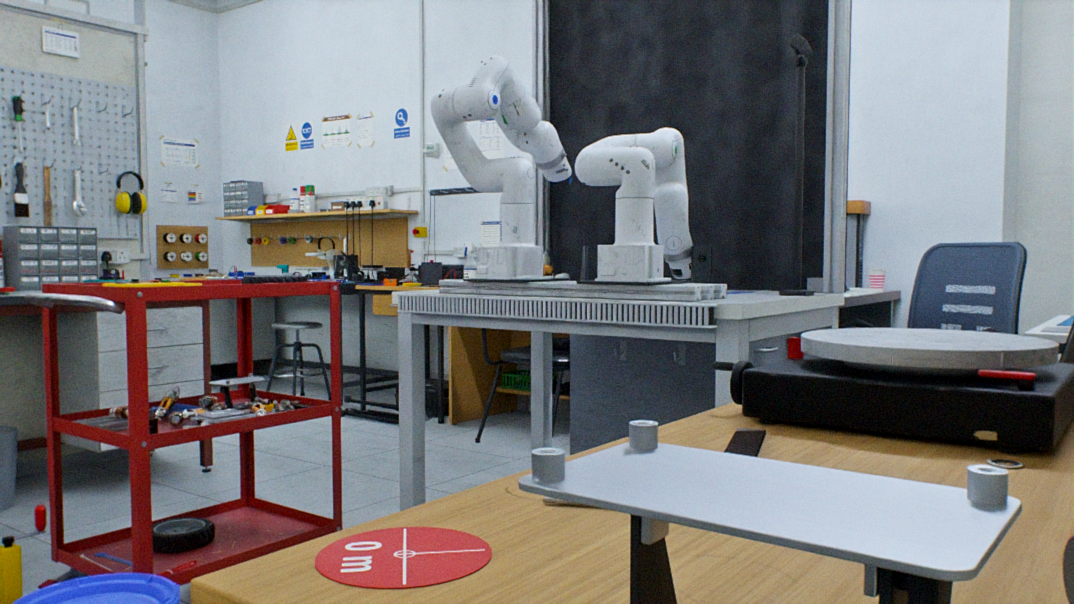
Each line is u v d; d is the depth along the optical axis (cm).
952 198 367.2
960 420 68.1
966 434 67.9
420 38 545.9
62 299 187.2
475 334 477.1
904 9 375.0
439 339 468.3
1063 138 371.8
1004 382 71.0
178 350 349.5
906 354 71.3
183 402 237.8
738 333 161.0
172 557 212.1
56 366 210.6
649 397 257.7
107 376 326.4
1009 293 307.9
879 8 381.2
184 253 653.5
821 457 65.7
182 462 381.6
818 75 212.2
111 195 380.4
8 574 183.7
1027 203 381.1
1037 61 376.2
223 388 232.6
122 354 330.8
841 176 204.7
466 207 531.4
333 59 598.1
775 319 175.7
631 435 34.3
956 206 366.4
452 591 39.3
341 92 594.8
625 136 199.2
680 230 205.2
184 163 658.6
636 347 259.6
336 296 227.4
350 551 44.3
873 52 383.6
